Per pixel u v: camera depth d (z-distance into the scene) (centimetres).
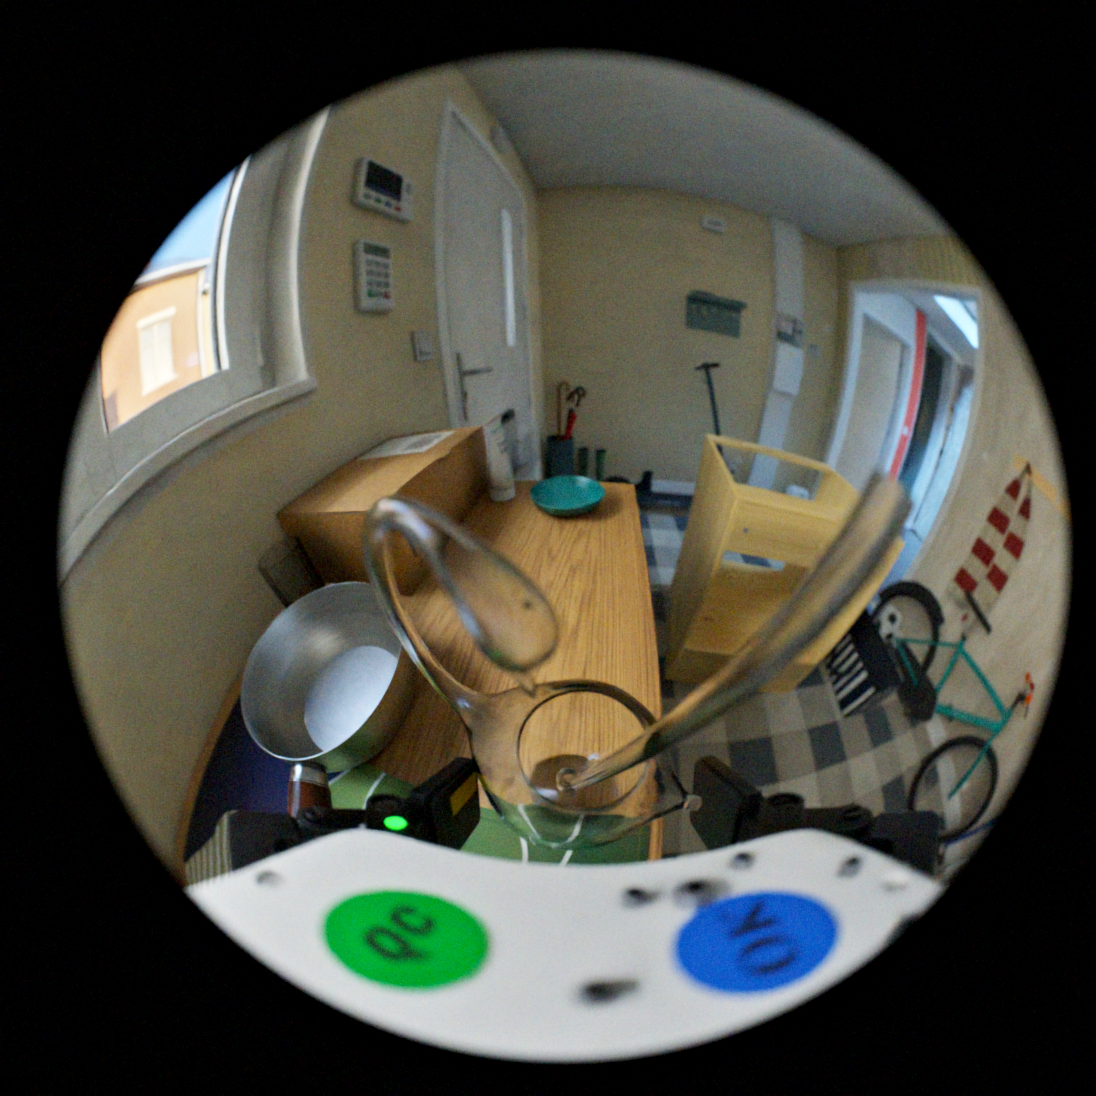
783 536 58.5
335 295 25.8
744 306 125.1
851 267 63.3
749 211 74.8
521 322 126.2
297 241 11.8
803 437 181.9
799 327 121.0
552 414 209.9
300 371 27.1
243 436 20.0
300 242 12.4
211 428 13.5
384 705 15.1
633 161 54.5
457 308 65.6
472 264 64.3
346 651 24.8
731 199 69.6
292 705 17.6
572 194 93.8
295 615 21.3
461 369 76.6
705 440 100.4
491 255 74.0
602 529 42.0
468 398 86.6
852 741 66.0
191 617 13.8
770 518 57.3
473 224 53.8
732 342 152.2
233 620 20.6
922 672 52.1
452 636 27.5
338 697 20.4
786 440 187.9
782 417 172.3
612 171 68.0
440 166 23.0
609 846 12.7
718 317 141.8
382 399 47.7
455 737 19.4
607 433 214.2
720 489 72.9
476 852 12.1
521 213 85.0
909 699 53.6
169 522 10.6
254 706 13.0
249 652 22.6
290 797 7.8
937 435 123.7
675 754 82.7
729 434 197.2
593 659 25.5
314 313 23.7
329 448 37.0
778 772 68.3
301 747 14.4
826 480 87.5
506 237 83.3
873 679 77.8
